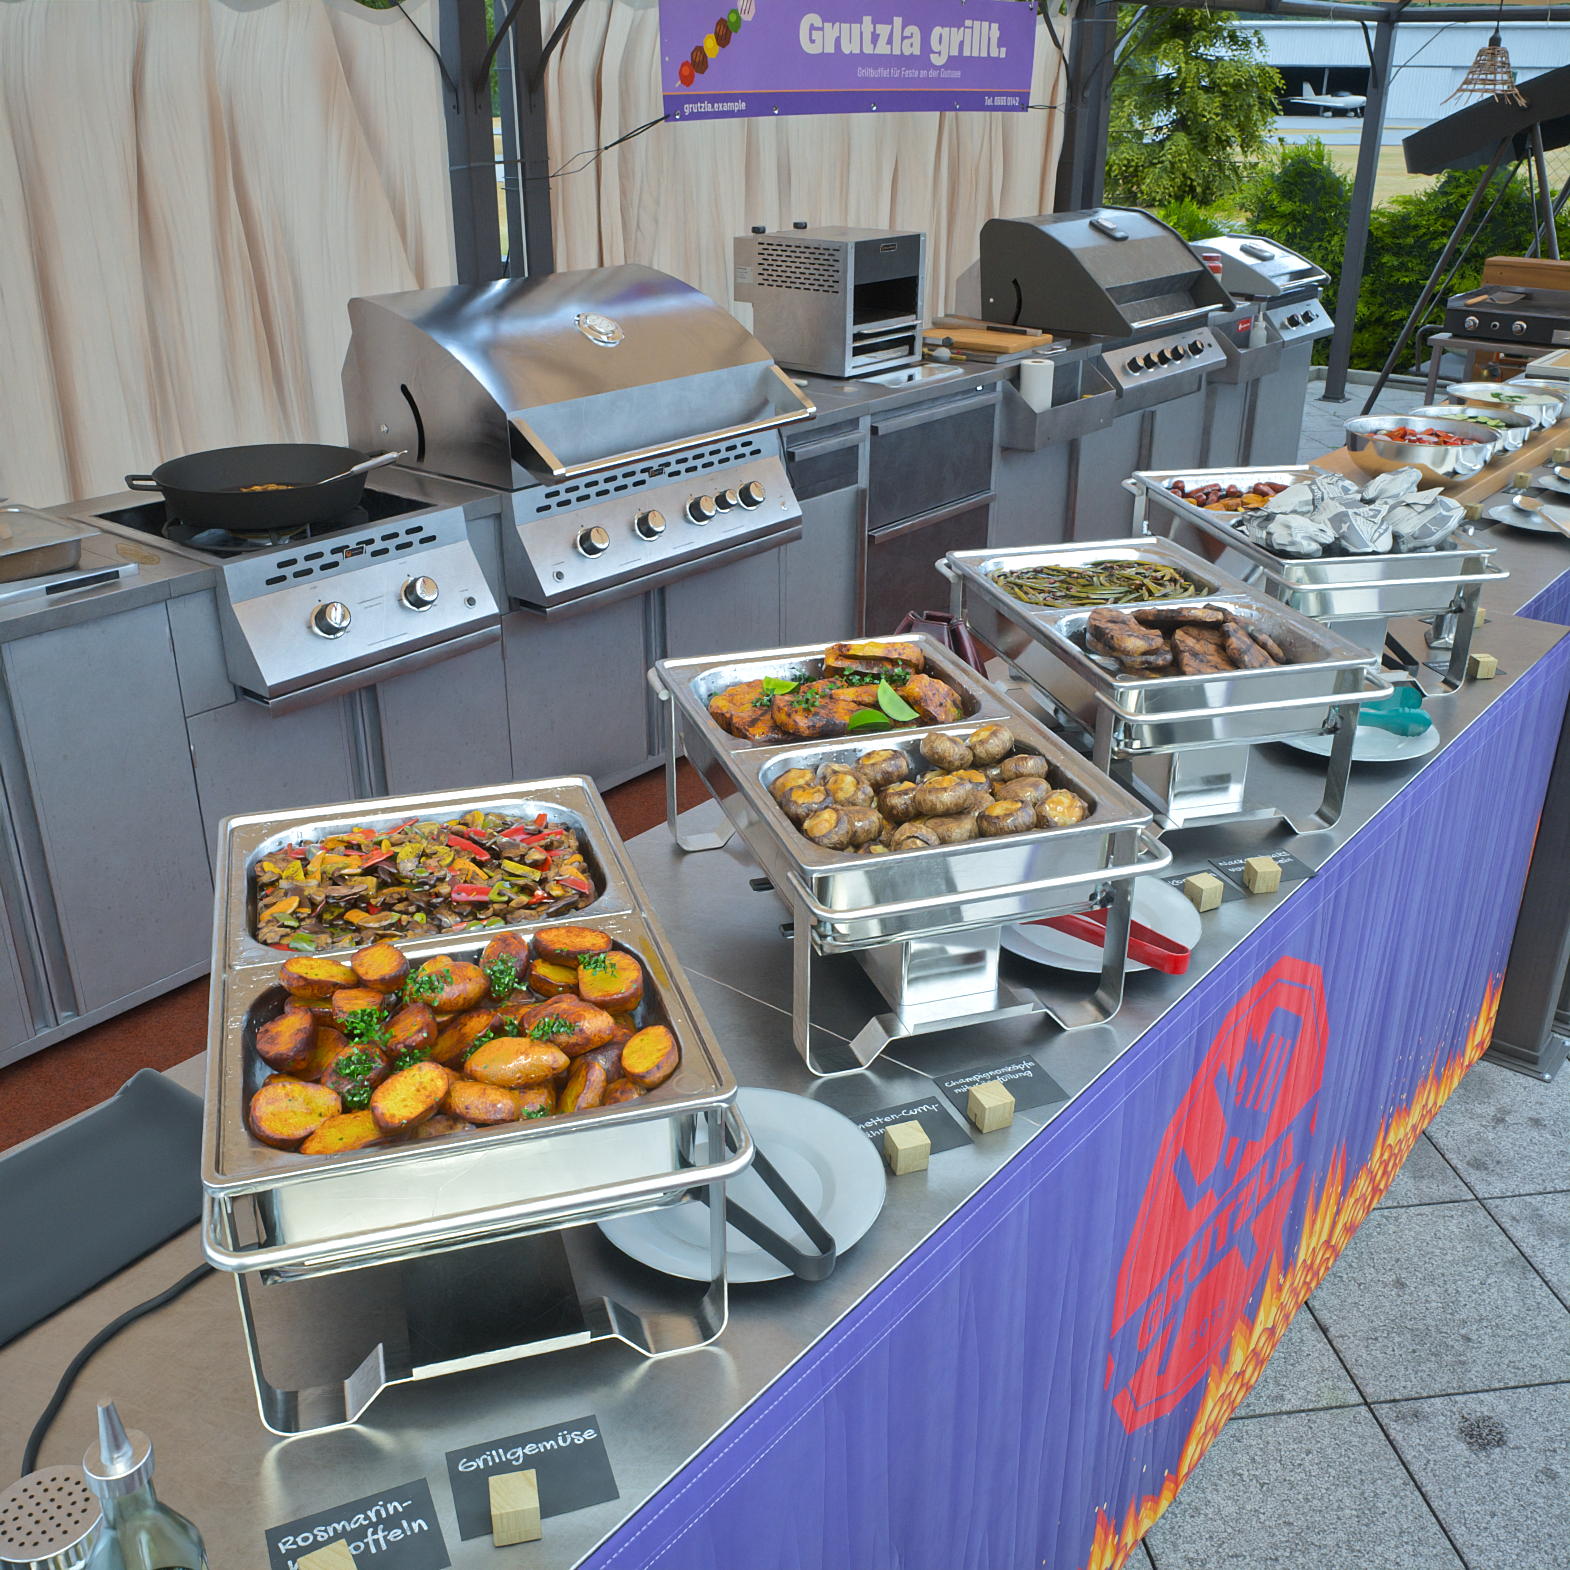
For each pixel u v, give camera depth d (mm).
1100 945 1627
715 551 3893
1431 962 2426
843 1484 1239
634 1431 1081
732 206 4991
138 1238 1249
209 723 3035
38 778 2788
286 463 3439
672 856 1876
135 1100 1407
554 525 3521
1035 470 5308
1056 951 1664
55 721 2785
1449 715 2299
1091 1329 1610
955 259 6087
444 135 4002
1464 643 2359
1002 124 6199
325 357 4019
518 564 3481
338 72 3708
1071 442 5455
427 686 3446
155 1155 1344
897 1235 1265
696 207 4908
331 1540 997
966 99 5651
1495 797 2484
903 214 5766
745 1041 1518
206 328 3700
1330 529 2267
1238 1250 1979
